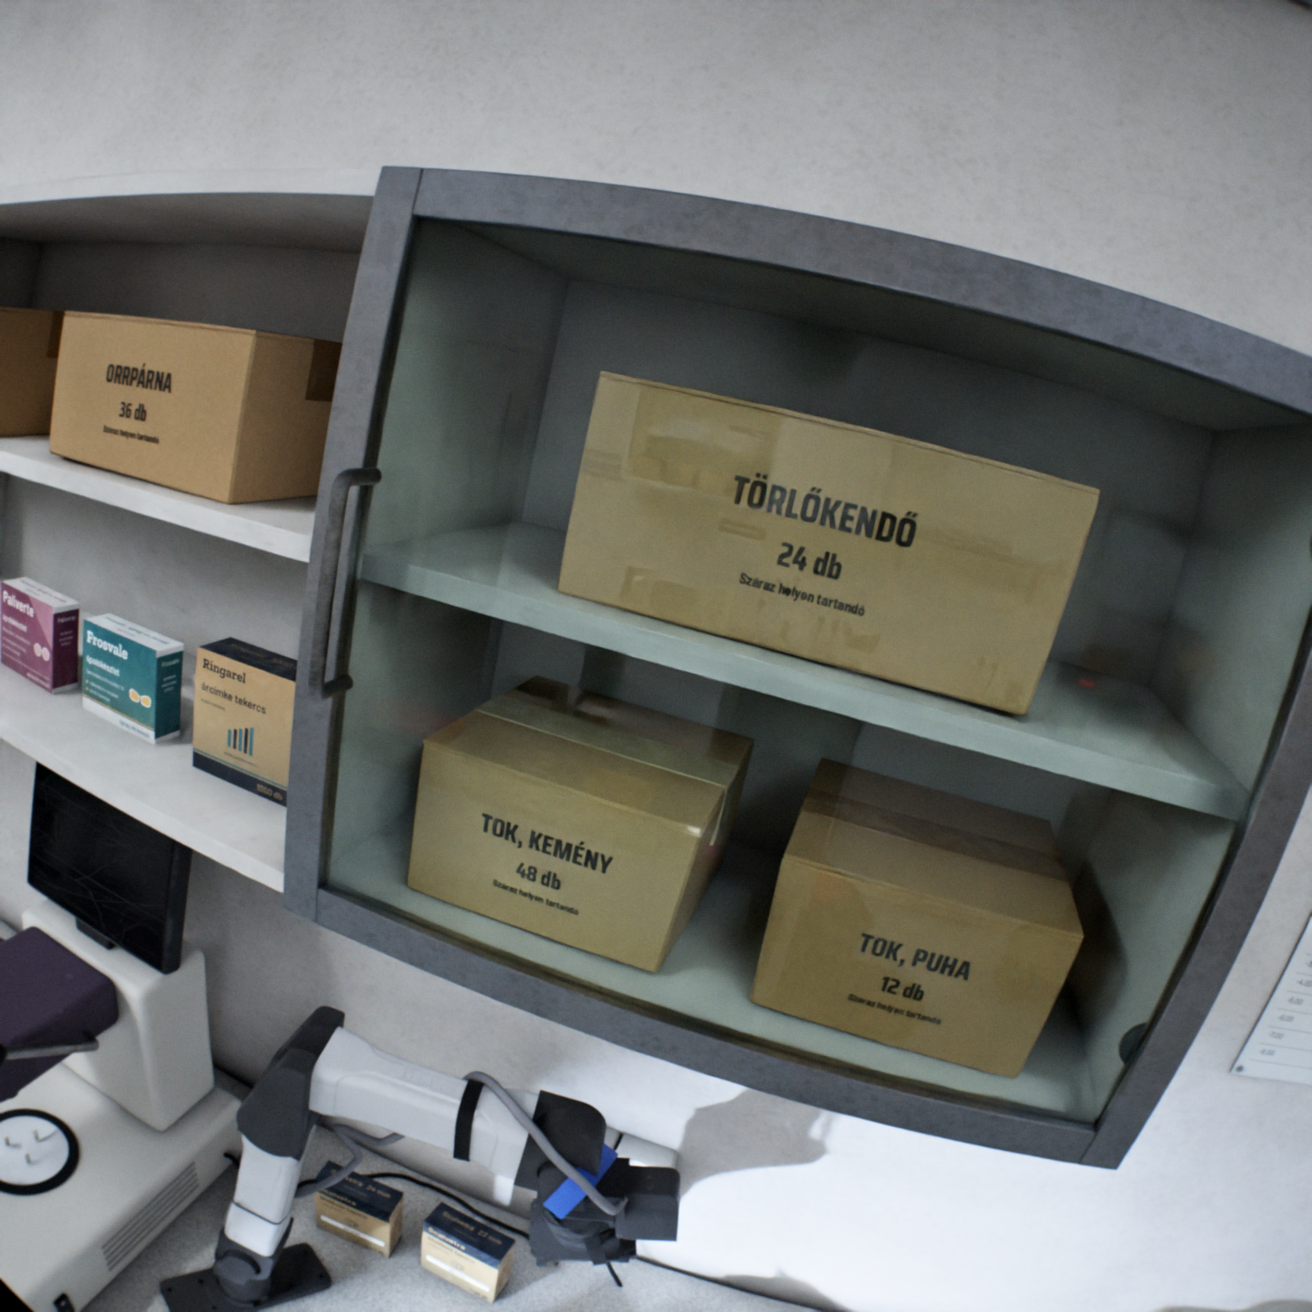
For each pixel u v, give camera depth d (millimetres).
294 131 835
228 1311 716
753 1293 955
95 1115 829
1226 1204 783
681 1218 954
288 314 852
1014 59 658
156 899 809
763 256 435
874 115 700
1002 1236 857
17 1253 604
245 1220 697
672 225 443
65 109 914
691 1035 524
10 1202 658
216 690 691
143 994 799
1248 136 615
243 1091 1077
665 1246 970
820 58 701
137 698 726
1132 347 398
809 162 723
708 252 443
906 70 685
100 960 816
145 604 965
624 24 735
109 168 906
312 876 575
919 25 673
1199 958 439
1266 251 634
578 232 457
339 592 529
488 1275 843
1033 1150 483
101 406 633
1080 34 637
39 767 849
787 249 432
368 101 809
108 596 981
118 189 548
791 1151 898
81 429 642
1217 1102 769
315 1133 1048
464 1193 1034
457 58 778
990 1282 873
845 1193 893
